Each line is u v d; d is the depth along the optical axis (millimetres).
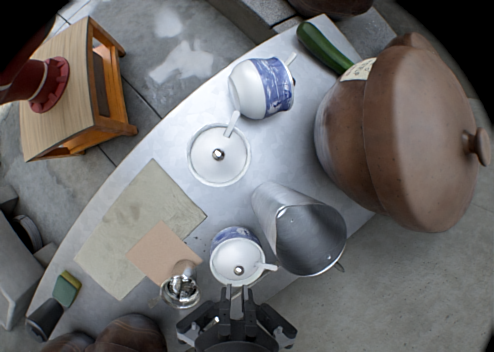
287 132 369
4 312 648
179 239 425
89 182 908
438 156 128
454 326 178
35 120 441
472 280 190
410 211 167
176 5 622
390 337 265
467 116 105
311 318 425
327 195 418
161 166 376
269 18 502
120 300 474
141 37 678
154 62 739
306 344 381
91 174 896
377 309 324
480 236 210
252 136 369
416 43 307
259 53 311
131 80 759
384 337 274
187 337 192
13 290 580
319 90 341
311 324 413
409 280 309
